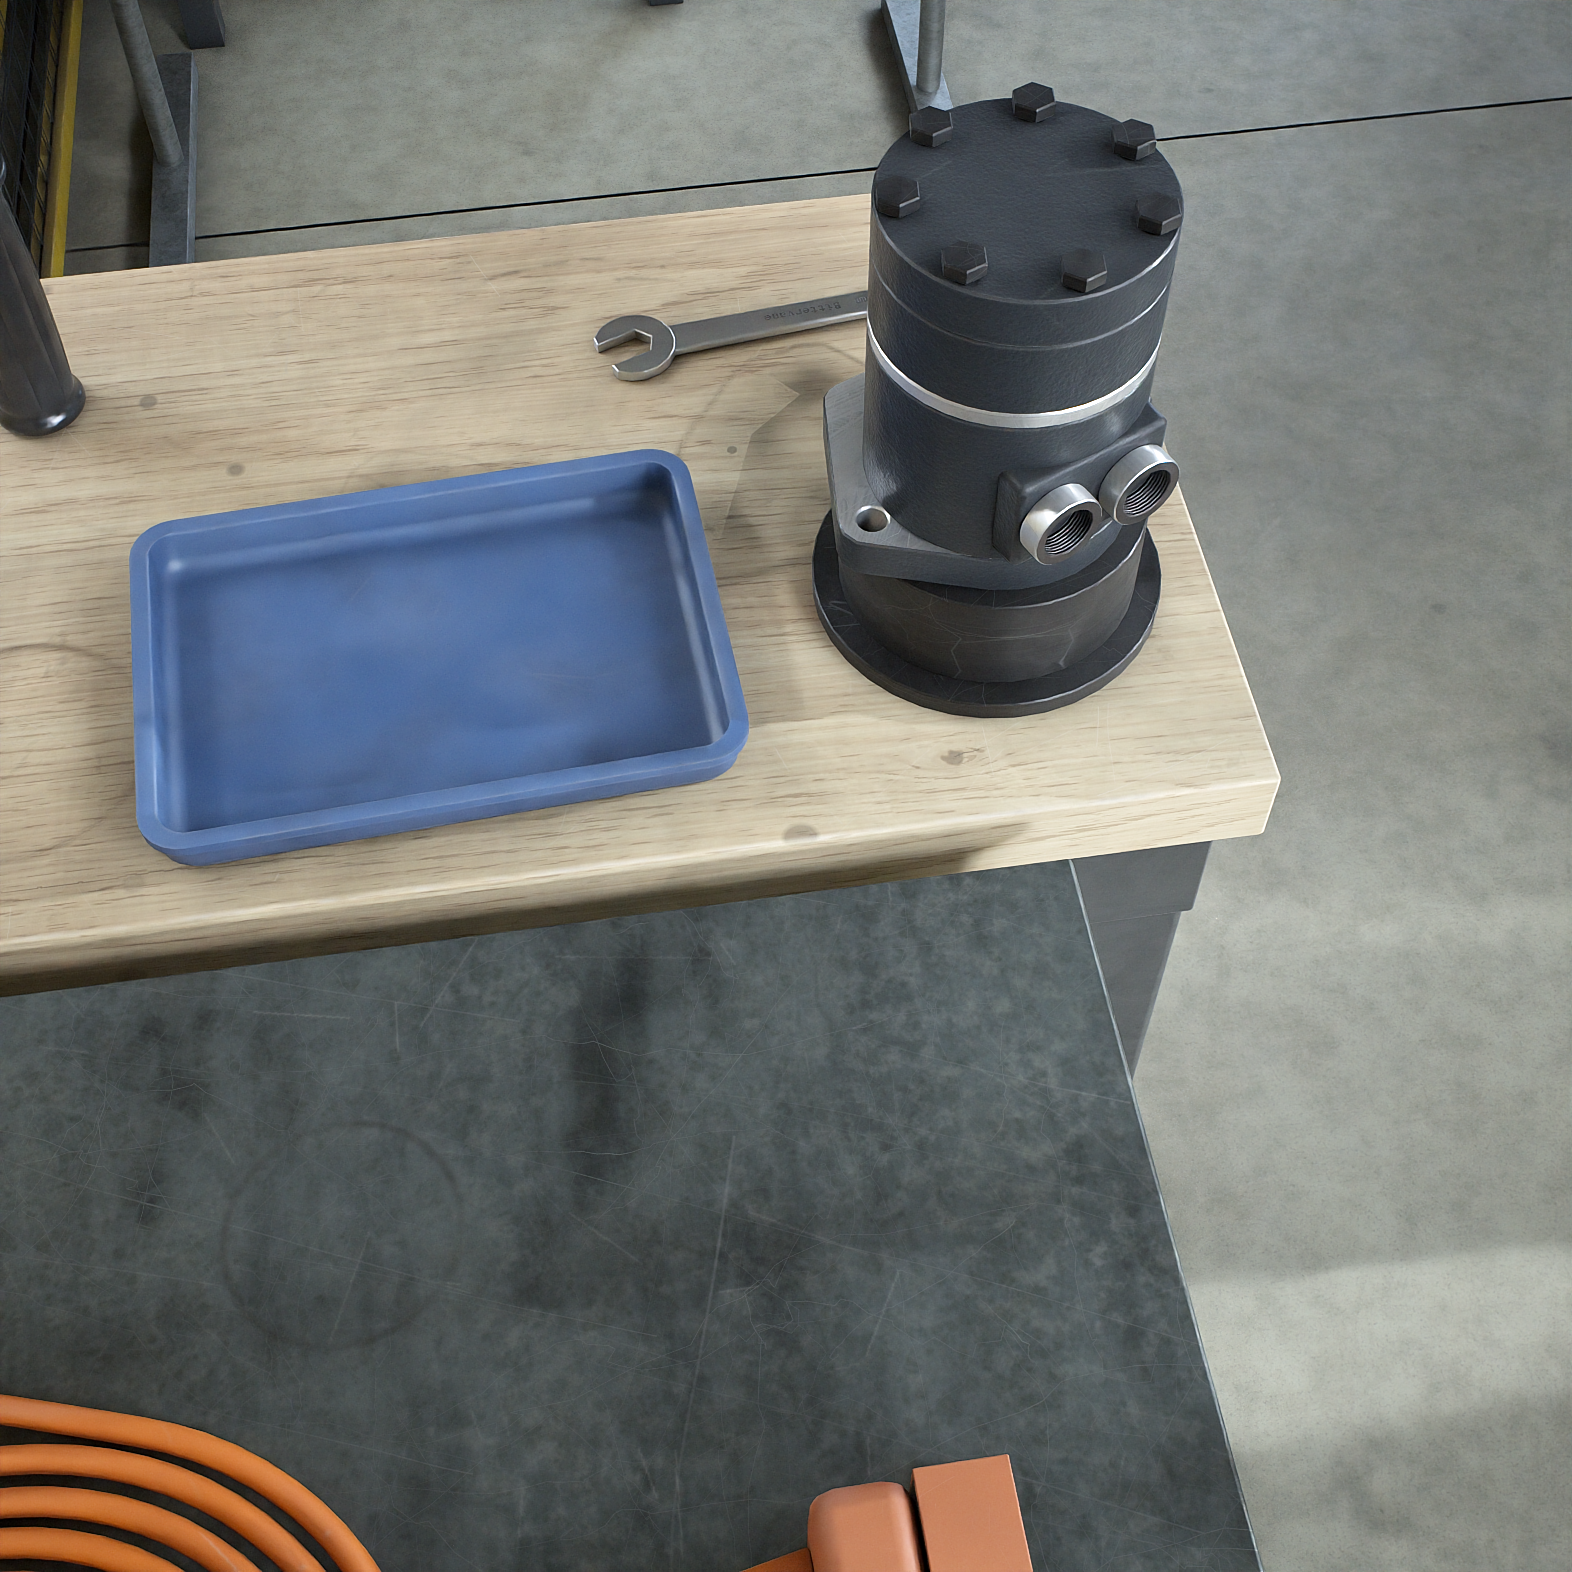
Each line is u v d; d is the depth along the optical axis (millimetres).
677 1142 648
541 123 2341
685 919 694
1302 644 1907
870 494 714
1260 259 2206
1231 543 1978
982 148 643
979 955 686
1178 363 2117
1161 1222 632
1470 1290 1554
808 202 901
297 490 806
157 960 713
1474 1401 1506
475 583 774
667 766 703
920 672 743
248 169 2298
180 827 711
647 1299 619
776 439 820
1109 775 727
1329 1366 1521
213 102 2366
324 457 816
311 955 725
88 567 784
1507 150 2306
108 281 874
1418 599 1937
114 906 698
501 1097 657
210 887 702
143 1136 650
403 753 730
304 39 2431
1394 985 1703
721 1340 611
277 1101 656
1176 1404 600
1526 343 2131
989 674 736
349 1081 660
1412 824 1793
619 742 732
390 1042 668
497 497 783
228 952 716
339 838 705
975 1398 601
